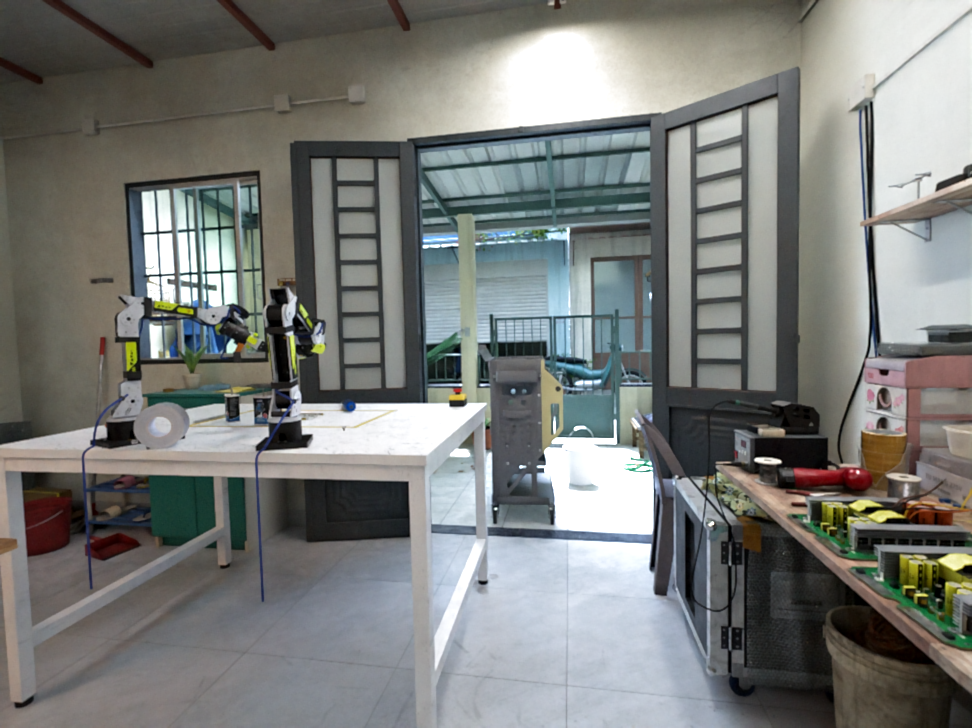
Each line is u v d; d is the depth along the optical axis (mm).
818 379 2344
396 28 2834
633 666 1719
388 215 2819
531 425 3071
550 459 4672
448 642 1545
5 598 1574
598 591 2230
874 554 889
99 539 2822
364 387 2854
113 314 3284
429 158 4381
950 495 1165
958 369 1270
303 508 3105
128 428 1541
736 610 1498
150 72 3137
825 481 1243
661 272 2556
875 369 1421
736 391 2331
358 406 2325
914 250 1682
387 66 2855
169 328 4753
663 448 2124
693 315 2463
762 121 2221
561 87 2686
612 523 3037
